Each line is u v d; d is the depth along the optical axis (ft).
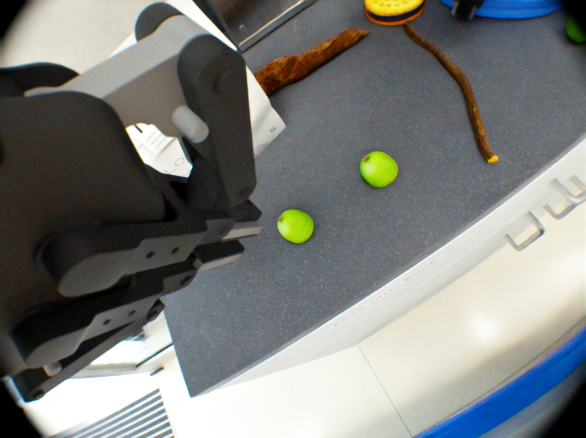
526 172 0.670
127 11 1.078
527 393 2.264
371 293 0.764
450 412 2.806
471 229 0.780
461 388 2.855
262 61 1.148
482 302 3.083
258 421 3.426
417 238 0.709
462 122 0.773
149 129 0.687
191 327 0.834
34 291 0.182
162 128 0.209
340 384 3.285
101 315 0.237
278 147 0.961
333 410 3.204
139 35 0.192
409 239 0.715
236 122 0.229
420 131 0.807
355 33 0.970
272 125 0.934
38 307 0.191
